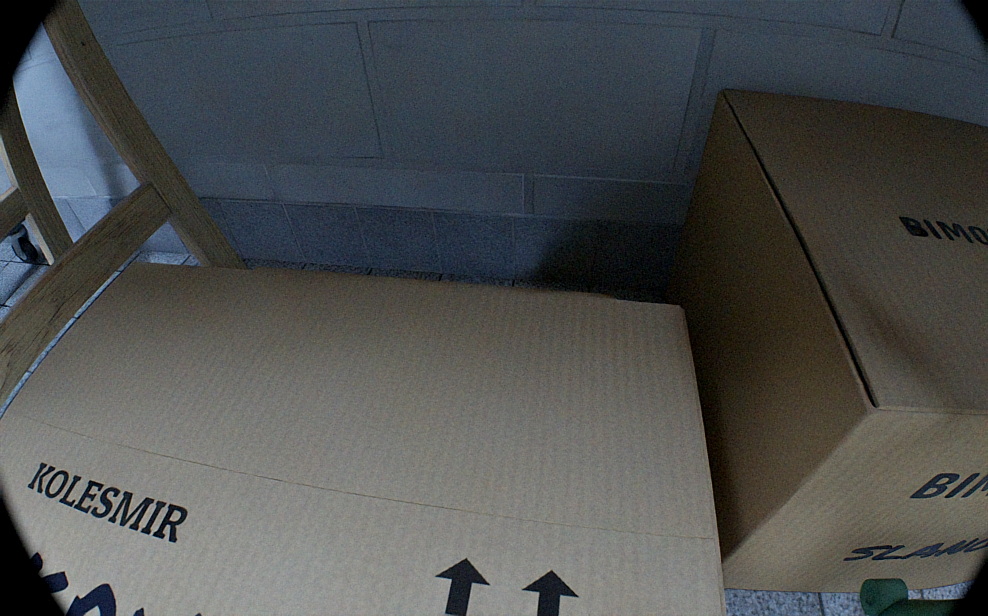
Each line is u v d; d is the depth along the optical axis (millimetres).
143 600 197
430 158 546
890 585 280
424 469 249
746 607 357
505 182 554
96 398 282
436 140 529
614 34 426
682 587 204
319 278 363
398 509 234
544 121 496
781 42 405
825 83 422
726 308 377
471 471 248
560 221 573
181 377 295
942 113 414
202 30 469
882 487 224
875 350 202
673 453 252
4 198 489
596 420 268
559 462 251
